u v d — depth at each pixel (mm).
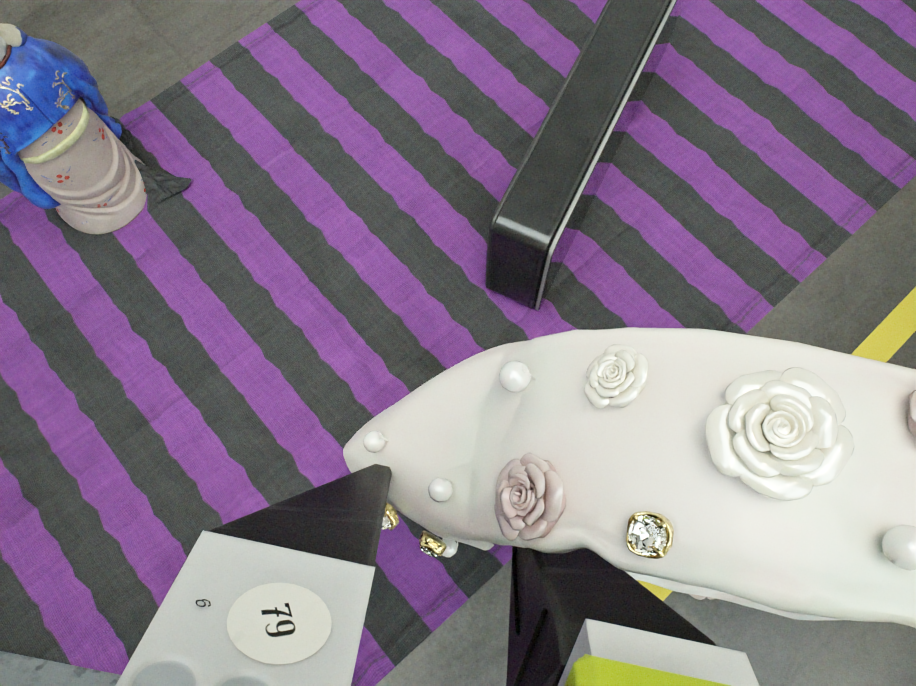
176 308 316
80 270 322
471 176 338
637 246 324
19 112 256
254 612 81
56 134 274
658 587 275
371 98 353
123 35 370
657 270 320
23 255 326
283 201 333
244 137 346
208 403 301
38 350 309
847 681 264
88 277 321
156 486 289
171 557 280
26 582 277
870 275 319
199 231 328
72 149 283
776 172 337
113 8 376
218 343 310
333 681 76
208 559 87
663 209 329
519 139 344
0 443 296
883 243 325
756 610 272
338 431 296
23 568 279
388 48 363
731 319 312
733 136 342
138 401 301
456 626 271
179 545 281
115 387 304
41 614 273
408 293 317
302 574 88
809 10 370
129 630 270
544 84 355
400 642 269
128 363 307
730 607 273
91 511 286
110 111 353
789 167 338
